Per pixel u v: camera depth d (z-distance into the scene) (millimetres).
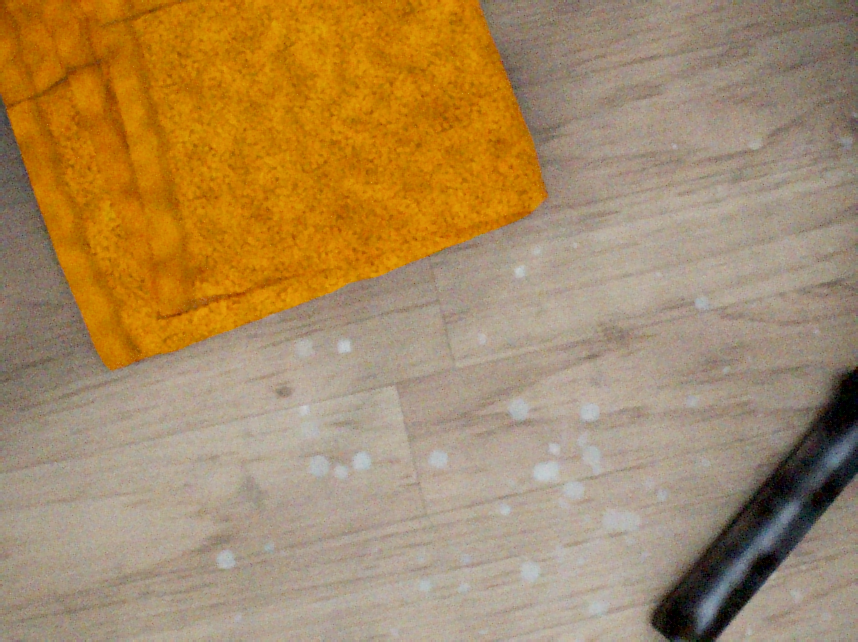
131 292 418
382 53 421
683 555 414
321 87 419
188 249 410
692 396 421
